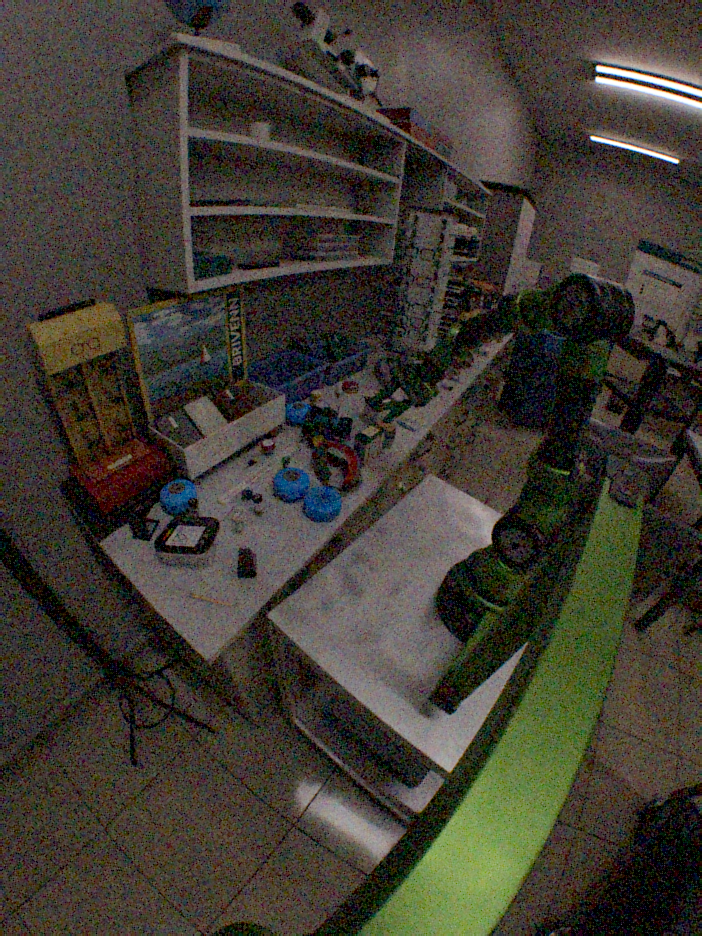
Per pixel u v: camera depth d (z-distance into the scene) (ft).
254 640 2.277
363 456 3.011
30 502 2.291
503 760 0.235
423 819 0.233
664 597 4.142
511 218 7.136
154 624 3.772
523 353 9.112
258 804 2.860
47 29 0.884
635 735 3.267
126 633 3.751
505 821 0.194
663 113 5.272
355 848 2.562
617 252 12.454
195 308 2.497
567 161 11.580
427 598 2.051
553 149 11.617
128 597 3.607
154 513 2.452
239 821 2.690
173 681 3.832
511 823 0.192
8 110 1.042
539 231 14.163
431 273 4.578
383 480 2.981
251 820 2.716
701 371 5.696
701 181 8.128
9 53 0.830
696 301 10.972
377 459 3.174
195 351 2.682
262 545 2.326
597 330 0.976
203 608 1.915
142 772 2.911
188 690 3.776
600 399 12.287
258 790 2.979
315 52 2.074
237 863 2.342
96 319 1.807
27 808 2.211
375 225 4.114
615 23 2.965
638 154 8.791
